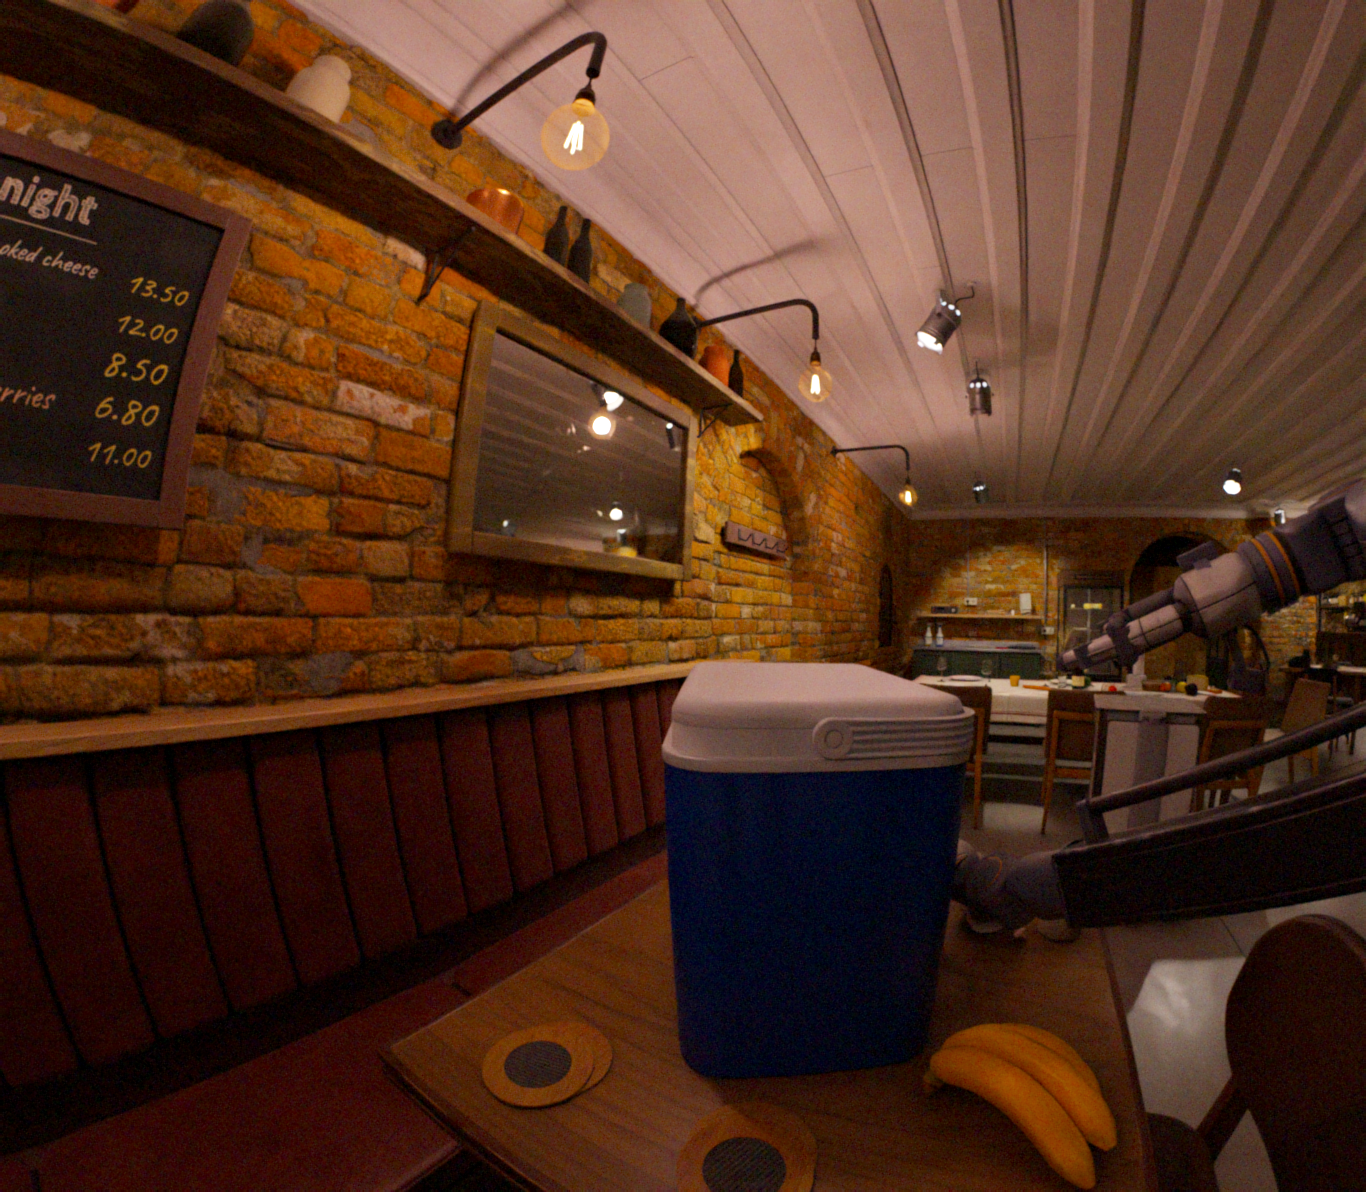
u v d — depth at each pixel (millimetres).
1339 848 203
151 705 573
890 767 414
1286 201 1085
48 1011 248
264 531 769
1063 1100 295
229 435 683
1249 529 5077
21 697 368
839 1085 401
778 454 2961
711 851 402
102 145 311
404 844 889
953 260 1881
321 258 777
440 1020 429
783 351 2717
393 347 970
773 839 406
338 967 691
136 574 549
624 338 1515
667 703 1776
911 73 1026
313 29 559
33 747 325
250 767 654
